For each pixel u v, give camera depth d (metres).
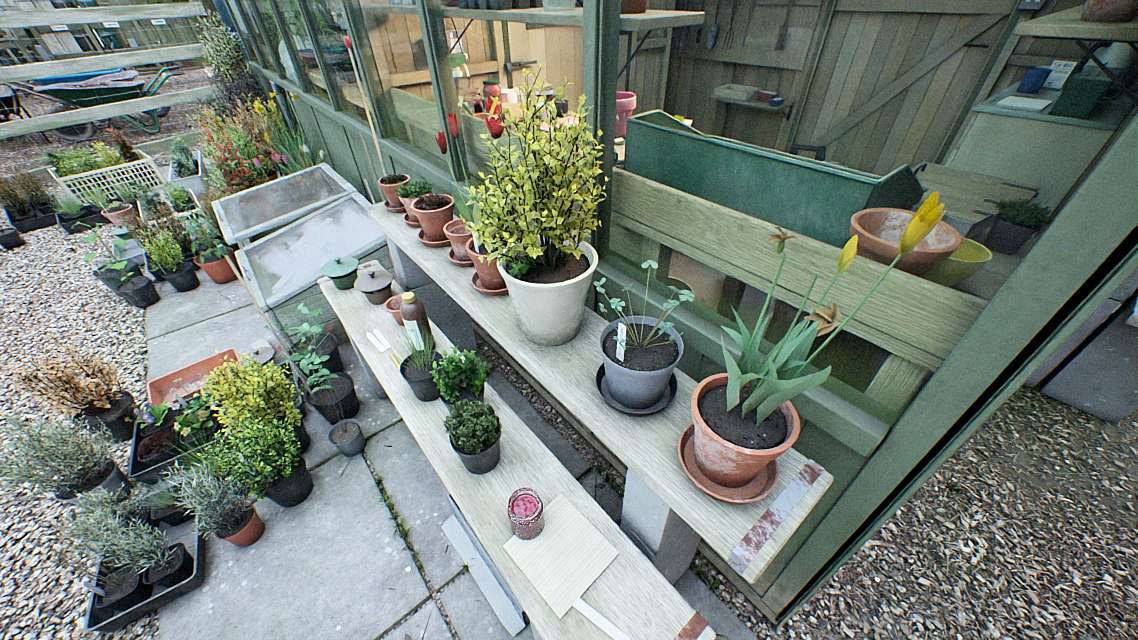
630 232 1.051
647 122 1.003
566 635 0.693
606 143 0.874
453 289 1.110
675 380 0.812
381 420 1.636
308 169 2.597
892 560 1.205
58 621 1.137
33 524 1.344
